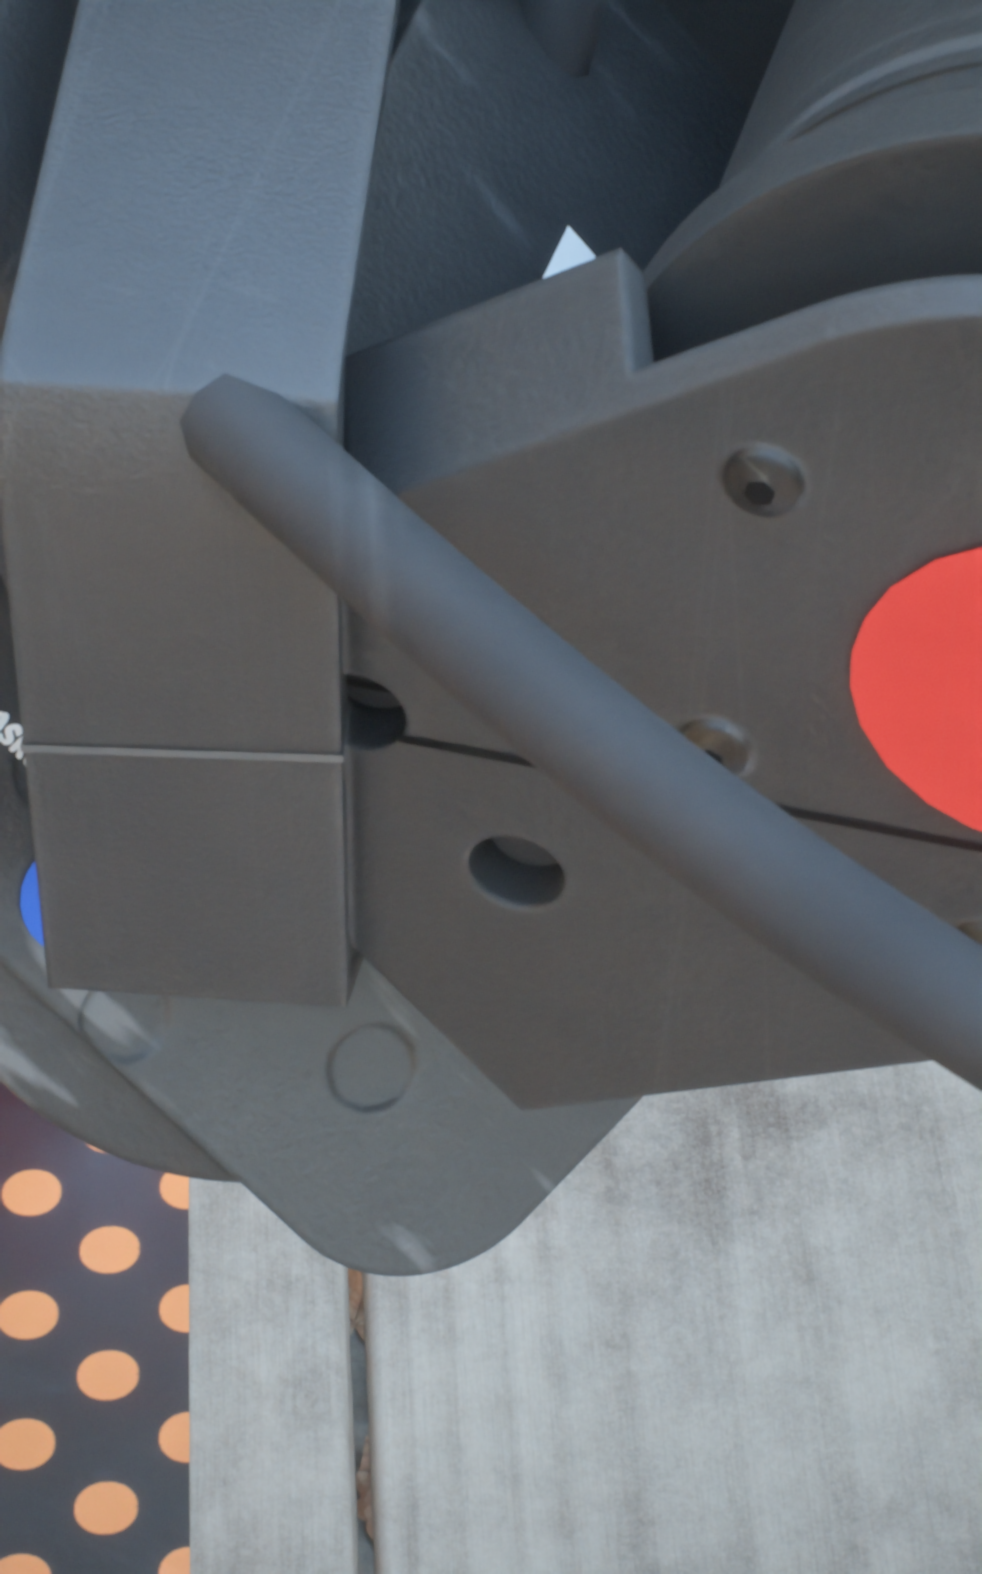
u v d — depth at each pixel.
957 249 0.233
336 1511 0.821
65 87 0.253
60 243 0.244
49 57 0.263
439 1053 0.305
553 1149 0.310
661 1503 0.823
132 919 0.266
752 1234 0.872
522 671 0.221
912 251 0.234
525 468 0.237
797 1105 0.898
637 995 0.265
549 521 0.240
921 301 0.223
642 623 0.243
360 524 0.229
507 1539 0.817
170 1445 0.832
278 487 0.233
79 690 0.252
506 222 0.274
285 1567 0.812
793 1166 0.886
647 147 0.290
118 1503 0.822
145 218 0.246
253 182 0.248
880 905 0.208
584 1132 0.310
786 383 0.228
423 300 0.264
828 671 0.242
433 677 0.226
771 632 0.241
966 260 0.234
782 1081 0.903
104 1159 0.885
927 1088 0.902
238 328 0.240
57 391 0.238
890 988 0.207
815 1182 0.883
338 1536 0.817
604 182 0.284
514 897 0.263
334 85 0.253
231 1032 0.299
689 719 0.247
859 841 0.251
